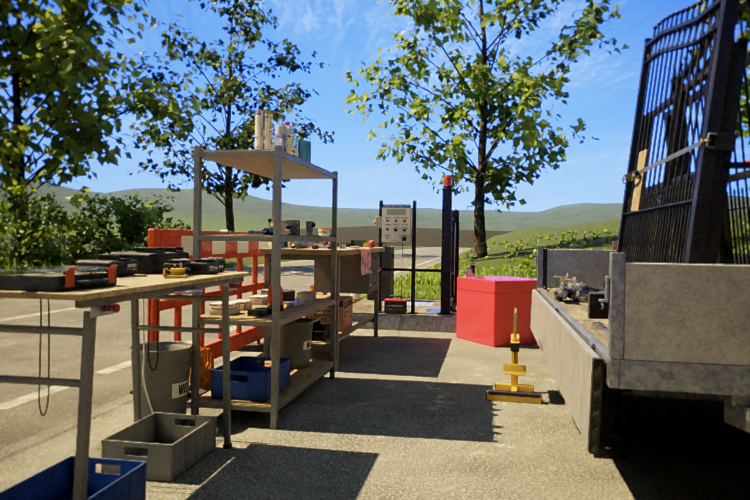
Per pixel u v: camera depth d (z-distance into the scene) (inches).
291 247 180.89
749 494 95.37
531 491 94.53
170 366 120.17
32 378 70.93
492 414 135.76
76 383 69.79
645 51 175.59
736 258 143.51
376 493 92.76
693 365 74.49
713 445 117.98
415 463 105.36
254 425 125.20
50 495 86.22
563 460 108.14
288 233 151.34
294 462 104.97
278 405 123.25
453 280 303.47
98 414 131.63
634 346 75.66
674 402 149.10
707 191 112.61
